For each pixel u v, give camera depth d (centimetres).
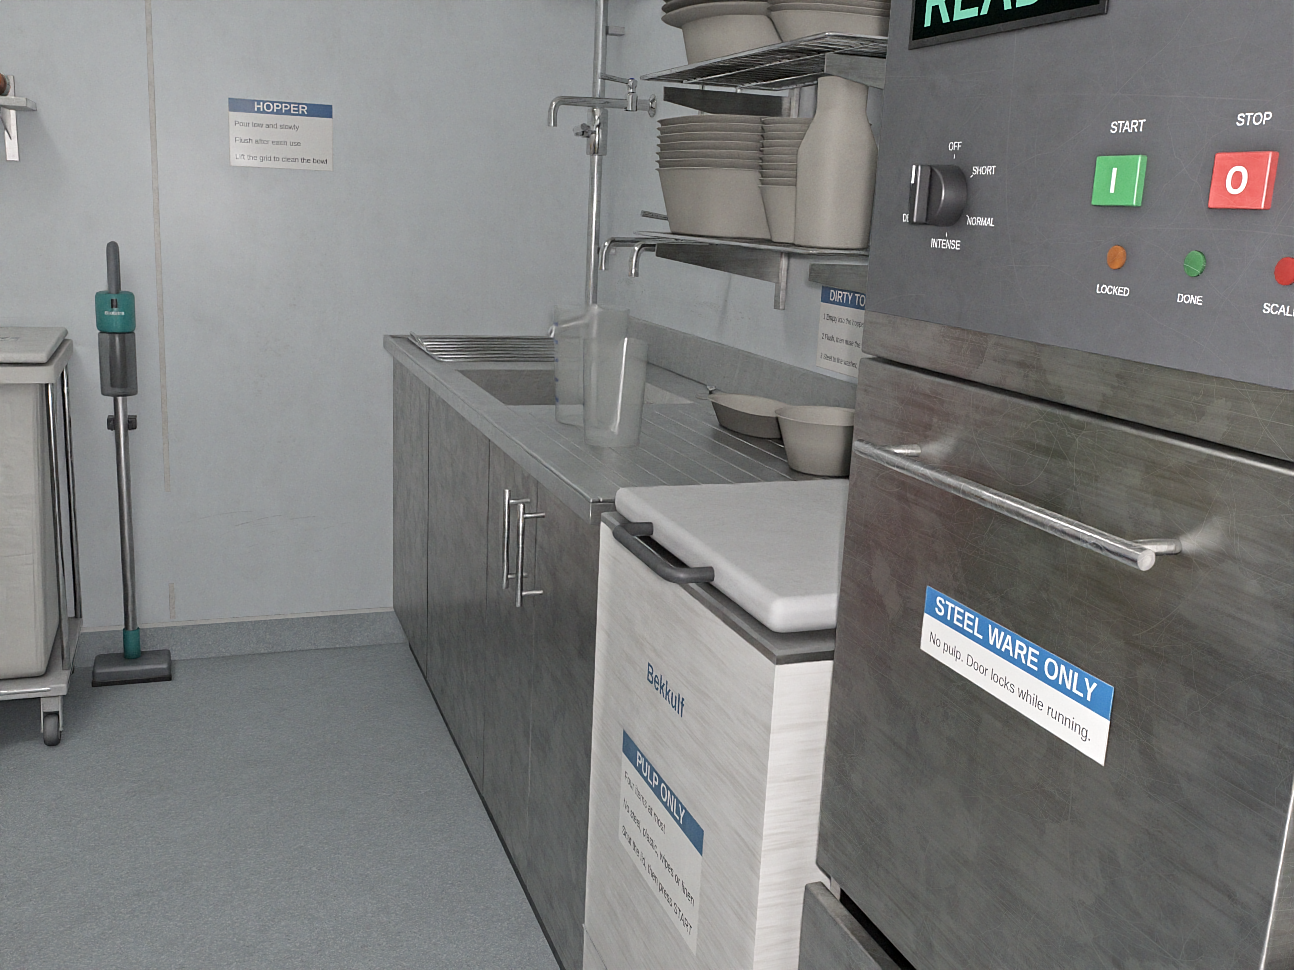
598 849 163.0
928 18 87.0
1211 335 64.0
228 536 334.3
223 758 280.3
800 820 115.1
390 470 345.6
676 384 271.9
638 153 313.5
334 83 317.8
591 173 326.1
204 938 213.2
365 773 276.4
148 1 299.0
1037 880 79.0
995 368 81.8
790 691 111.5
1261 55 60.5
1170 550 66.1
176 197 311.0
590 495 162.4
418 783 272.9
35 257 303.2
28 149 297.4
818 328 225.7
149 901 223.3
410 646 351.8
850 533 100.4
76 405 313.9
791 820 114.8
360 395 338.0
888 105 92.9
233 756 281.5
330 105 318.3
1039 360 77.5
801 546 130.3
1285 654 60.2
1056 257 75.4
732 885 121.1
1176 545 66.2
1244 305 62.0
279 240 321.8
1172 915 67.9
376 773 276.6
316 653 346.3
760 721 113.7
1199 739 65.7
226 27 306.3
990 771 83.4
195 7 302.9
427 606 296.1
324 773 275.4
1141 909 70.2
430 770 279.3
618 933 156.0
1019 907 80.8
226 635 339.9
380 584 352.0
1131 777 70.6
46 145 298.6
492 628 229.6
